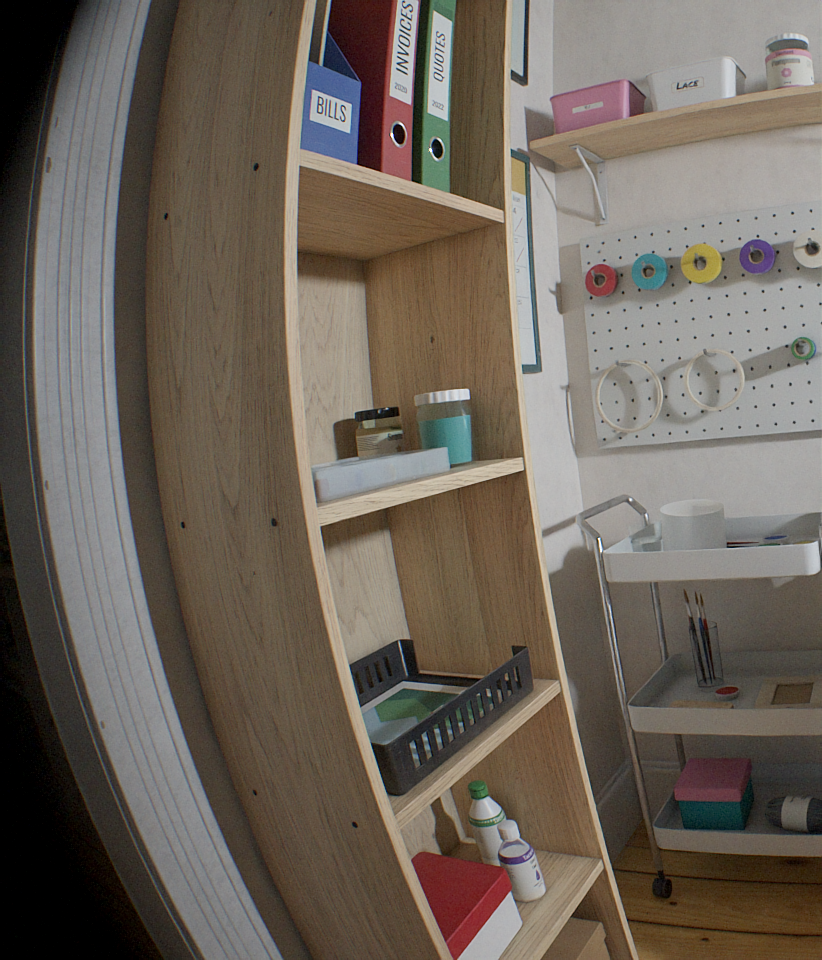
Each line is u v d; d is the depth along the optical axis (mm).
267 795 629
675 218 1681
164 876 491
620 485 1769
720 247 1649
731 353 1669
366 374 1004
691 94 1479
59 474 473
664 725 1425
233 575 594
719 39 1618
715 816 1531
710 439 1720
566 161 1648
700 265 1660
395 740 661
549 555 1602
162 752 551
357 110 659
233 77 543
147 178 590
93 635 494
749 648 1759
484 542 1004
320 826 615
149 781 520
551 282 1697
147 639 566
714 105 1440
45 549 454
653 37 1642
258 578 587
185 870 527
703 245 1607
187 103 559
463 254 966
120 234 560
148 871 484
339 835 611
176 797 552
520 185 1536
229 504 585
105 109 491
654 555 1388
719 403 1686
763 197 1643
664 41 1639
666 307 1683
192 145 560
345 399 953
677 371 1694
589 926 1002
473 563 1011
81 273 497
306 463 572
